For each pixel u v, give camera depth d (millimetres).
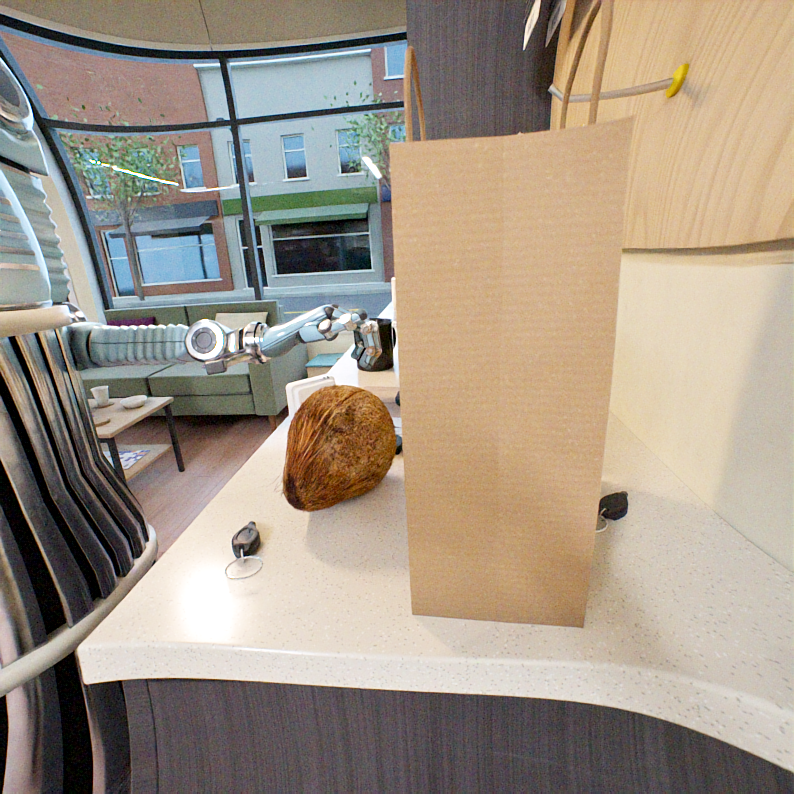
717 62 379
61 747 591
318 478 374
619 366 586
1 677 535
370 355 654
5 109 638
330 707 296
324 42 2764
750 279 337
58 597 561
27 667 543
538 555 264
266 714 305
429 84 850
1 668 539
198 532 397
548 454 242
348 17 2716
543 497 251
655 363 483
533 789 296
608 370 220
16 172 647
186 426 3121
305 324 643
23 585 533
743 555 329
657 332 477
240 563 353
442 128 873
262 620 295
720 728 248
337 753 310
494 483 257
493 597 278
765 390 323
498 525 264
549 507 252
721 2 396
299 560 353
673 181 409
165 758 326
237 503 442
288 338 653
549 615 274
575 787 290
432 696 283
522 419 241
